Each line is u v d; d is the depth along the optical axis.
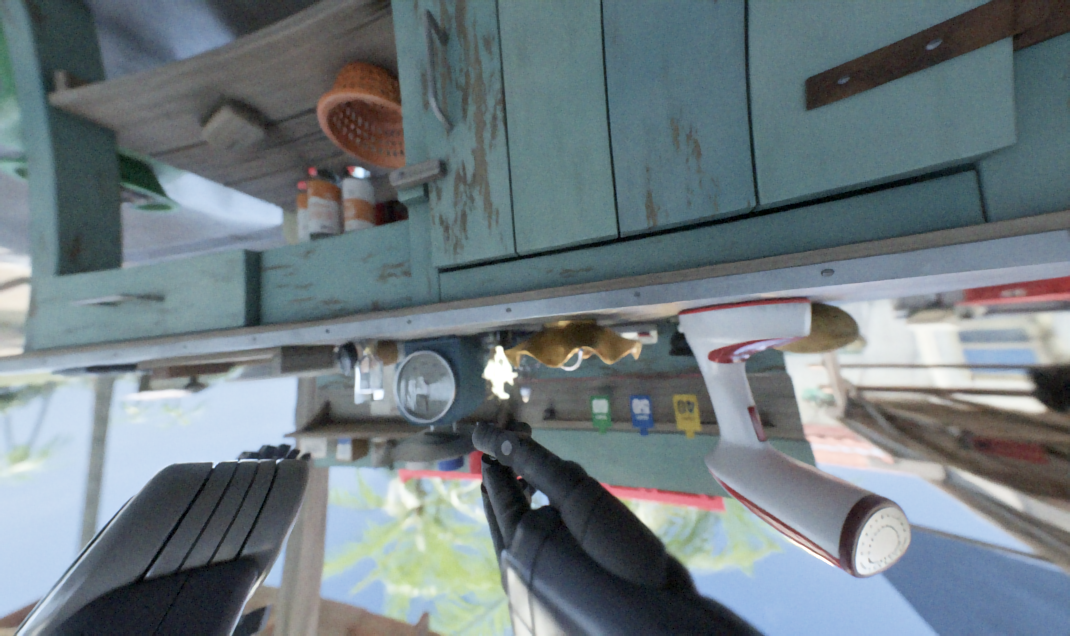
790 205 0.554
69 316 0.670
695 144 0.315
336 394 1.197
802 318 0.344
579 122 0.357
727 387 0.397
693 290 0.297
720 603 0.102
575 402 0.893
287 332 0.478
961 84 0.265
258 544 0.231
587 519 0.119
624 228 0.331
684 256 0.330
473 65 0.411
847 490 0.321
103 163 0.786
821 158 0.283
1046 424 3.595
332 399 1.202
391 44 0.581
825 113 0.285
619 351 0.390
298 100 0.694
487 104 0.400
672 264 0.333
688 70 0.323
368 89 0.584
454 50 0.422
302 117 0.737
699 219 0.314
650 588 0.103
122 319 0.630
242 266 0.549
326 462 1.185
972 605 2.242
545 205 0.364
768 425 0.700
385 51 0.593
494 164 0.391
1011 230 0.245
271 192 1.039
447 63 0.425
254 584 0.233
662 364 0.824
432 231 0.415
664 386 0.818
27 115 0.761
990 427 3.282
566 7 0.372
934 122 0.266
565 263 0.373
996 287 2.387
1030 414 3.399
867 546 0.300
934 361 5.648
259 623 0.427
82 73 0.797
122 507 0.223
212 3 0.793
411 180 0.413
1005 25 0.261
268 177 0.959
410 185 0.424
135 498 0.216
